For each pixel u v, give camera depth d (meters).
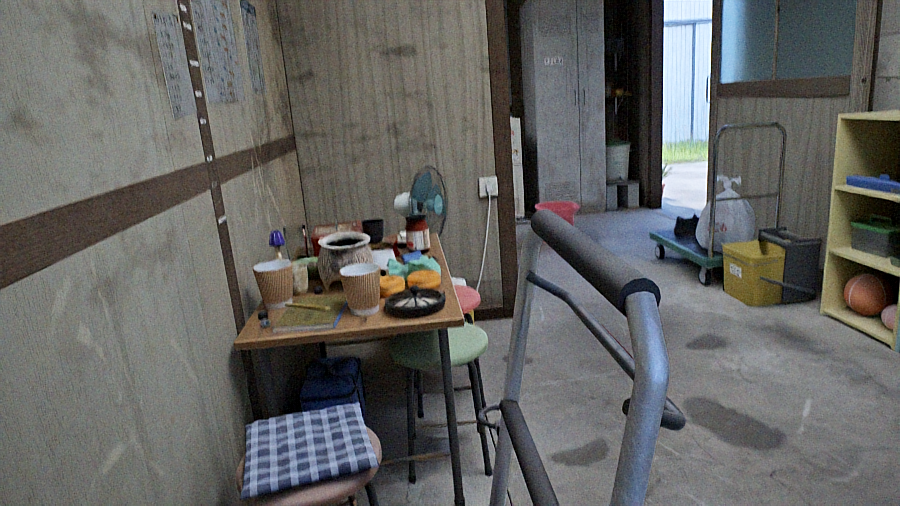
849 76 2.513
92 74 0.852
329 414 1.225
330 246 1.581
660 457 1.660
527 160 5.176
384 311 1.429
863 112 2.471
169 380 1.017
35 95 0.709
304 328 1.346
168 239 1.074
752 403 1.893
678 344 2.368
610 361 2.272
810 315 2.538
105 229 0.848
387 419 1.984
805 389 1.948
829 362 2.114
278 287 1.490
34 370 0.658
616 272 0.421
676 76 9.542
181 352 1.082
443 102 2.513
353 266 1.459
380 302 1.497
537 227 0.630
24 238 0.662
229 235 1.448
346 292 1.404
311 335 1.323
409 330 1.343
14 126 0.663
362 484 1.067
